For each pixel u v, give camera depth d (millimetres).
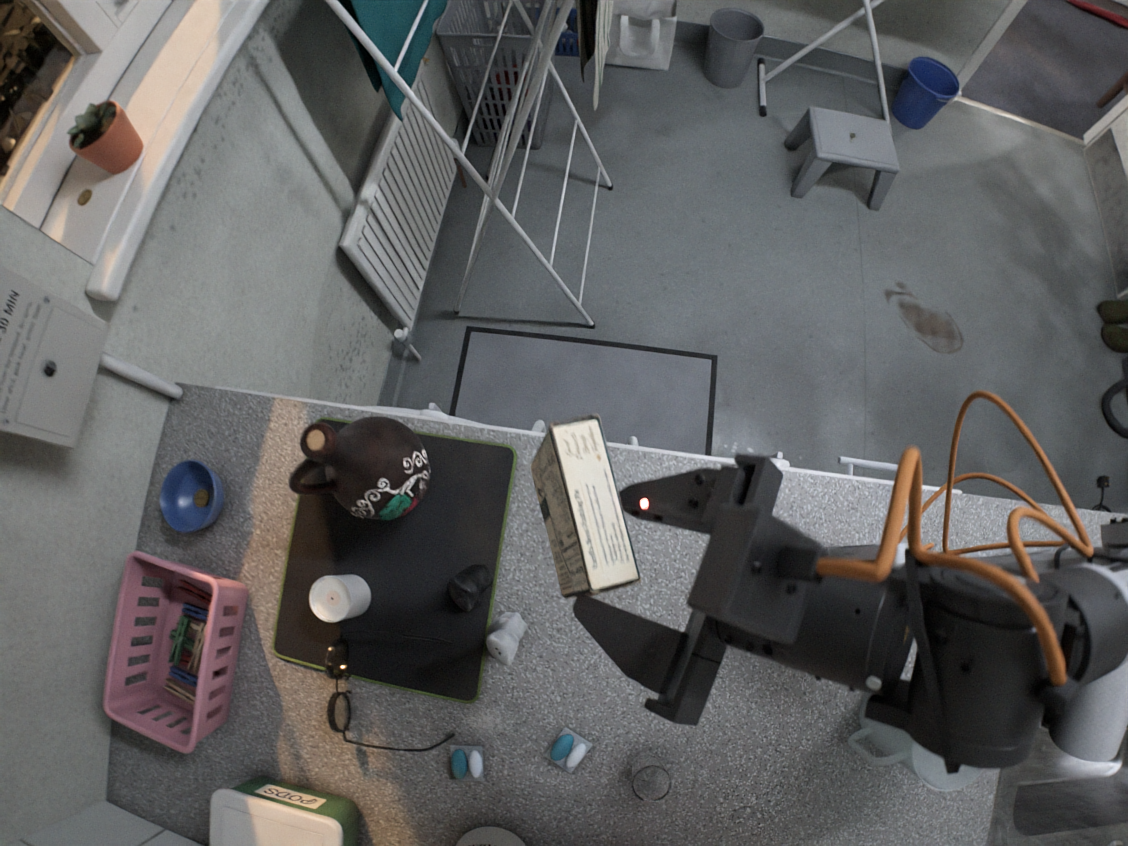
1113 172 1732
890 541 156
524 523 668
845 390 1649
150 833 540
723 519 202
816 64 1966
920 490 193
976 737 162
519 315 1714
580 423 350
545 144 1875
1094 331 1701
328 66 939
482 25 1663
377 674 621
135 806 570
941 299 1726
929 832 561
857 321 1704
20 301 388
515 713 615
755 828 574
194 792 580
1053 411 1627
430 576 650
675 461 684
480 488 675
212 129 682
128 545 647
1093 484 1562
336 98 1002
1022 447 1598
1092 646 168
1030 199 1842
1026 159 1895
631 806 585
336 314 1212
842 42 1827
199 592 633
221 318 807
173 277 678
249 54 710
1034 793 676
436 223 1599
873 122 1648
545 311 1716
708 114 1909
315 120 949
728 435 1619
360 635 632
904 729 193
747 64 1829
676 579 651
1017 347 1684
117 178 558
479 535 661
